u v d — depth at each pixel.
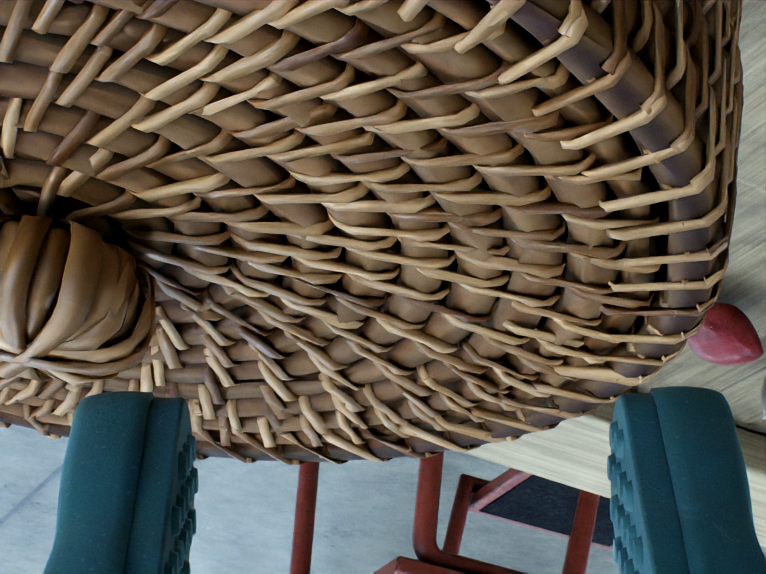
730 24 0.275
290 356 0.327
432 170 0.265
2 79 0.259
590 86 0.244
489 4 0.239
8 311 0.277
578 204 0.270
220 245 0.292
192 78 0.251
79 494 0.194
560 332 0.306
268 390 0.339
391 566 1.863
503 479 2.259
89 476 0.196
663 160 0.258
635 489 0.196
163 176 0.278
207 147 0.265
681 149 0.255
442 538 3.220
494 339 0.309
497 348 0.313
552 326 0.306
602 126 0.254
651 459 0.198
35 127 0.266
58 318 0.276
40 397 0.356
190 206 0.281
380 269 0.292
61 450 3.104
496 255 0.286
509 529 3.140
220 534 3.357
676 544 0.187
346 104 0.253
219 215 0.281
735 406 0.804
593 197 0.269
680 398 0.206
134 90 0.258
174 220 0.285
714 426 0.202
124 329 0.285
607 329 0.306
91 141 0.267
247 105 0.259
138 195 0.279
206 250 0.291
